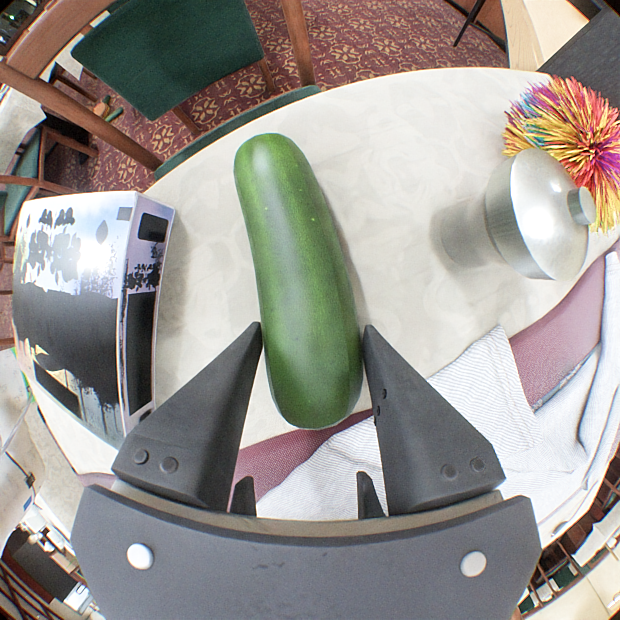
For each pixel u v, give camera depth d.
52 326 0.122
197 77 0.259
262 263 0.107
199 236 0.146
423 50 0.682
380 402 0.081
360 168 0.133
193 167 0.140
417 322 0.143
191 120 0.759
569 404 0.128
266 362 0.111
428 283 0.139
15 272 0.123
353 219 0.138
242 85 0.792
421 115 0.123
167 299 0.154
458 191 0.129
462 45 0.634
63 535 0.339
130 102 0.233
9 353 0.248
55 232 0.112
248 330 0.106
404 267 0.139
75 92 0.812
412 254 0.138
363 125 0.128
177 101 0.288
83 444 0.191
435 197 0.132
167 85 0.244
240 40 0.217
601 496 0.801
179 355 0.158
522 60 0.130
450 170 0.128
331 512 0.161
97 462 0.192
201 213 0.144
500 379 0.138
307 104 0.129
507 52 0.167
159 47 0.164
